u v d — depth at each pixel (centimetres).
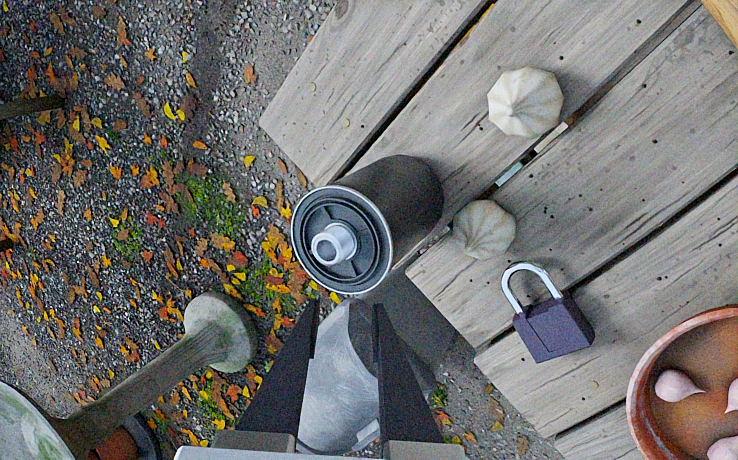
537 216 41.1
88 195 201.9
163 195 180.8
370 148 46.4
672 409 40.1
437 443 17.1
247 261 173.5
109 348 229.9
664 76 34.1
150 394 155.7
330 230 34.7
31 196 220.2
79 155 196.2
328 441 111.8
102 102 182.0
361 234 34.9
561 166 39.1
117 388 151.7
